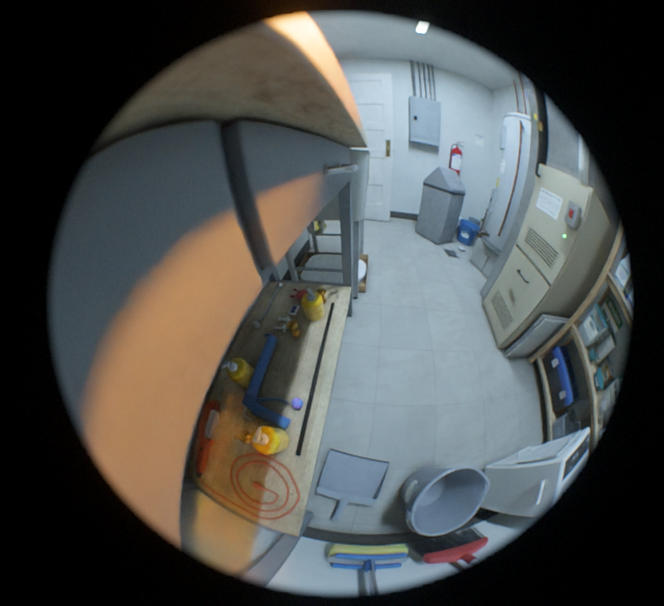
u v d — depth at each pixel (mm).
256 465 327
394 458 494
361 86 759
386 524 256
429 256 1452
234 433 394
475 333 865
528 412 423
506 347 729
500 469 227
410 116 992
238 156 66
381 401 683
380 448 535
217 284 74
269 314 747
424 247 1569
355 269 943
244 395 456
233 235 80
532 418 383
